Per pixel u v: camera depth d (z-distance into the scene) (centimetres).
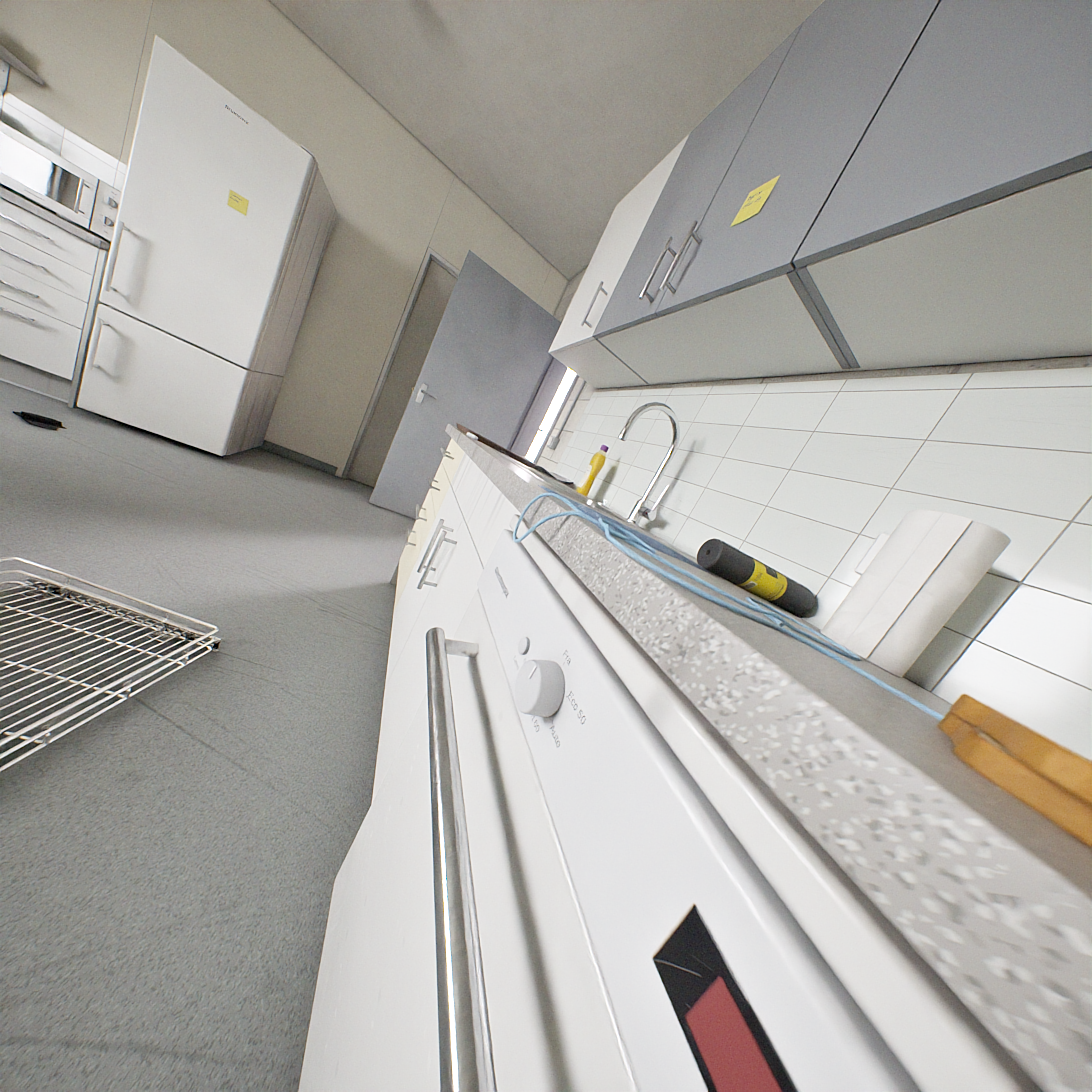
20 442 136.6
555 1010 16.7
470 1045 13.7
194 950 51.5
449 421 266.4
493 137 201.2
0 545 94.1
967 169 39.7
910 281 50.5
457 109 195.4
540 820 21.9
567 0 127.3
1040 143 34.9
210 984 49.6
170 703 79.4
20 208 152.7
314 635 118.9
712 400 106.0
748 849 12.7
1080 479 44.9
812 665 18.2
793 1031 9.9
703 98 134.6
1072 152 32.7
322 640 118.6
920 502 57.4
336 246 237.7
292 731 86.7
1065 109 34.2
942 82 45.7
